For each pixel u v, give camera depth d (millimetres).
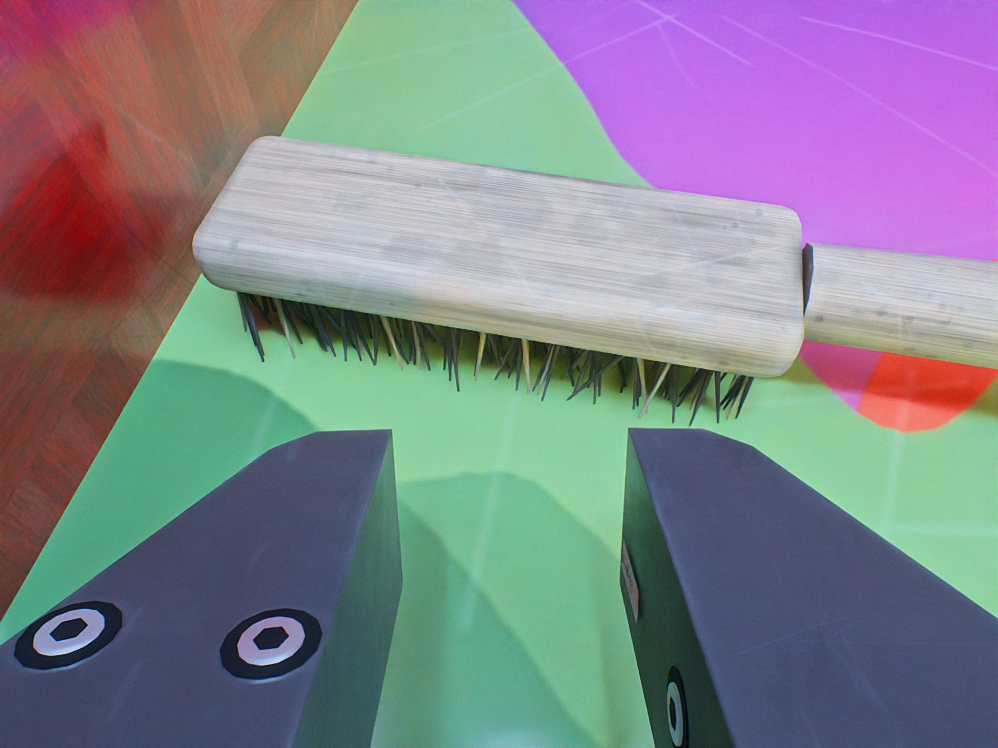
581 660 160
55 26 153
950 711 56
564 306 162
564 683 157
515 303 164
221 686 59
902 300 158
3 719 57
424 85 276
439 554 173
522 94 273
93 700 58
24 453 164
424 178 182
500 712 154
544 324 166
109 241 180
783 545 76
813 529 78
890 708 57
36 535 172
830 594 69
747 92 273
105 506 181
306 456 94
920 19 300
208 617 67
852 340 167
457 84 277
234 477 90
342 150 189
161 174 196
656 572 81
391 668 159
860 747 53
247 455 188
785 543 76
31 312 159
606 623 164
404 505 180
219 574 73
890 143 256
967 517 178
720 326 158
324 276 170
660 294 161
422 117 266
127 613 68
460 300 166
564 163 251
